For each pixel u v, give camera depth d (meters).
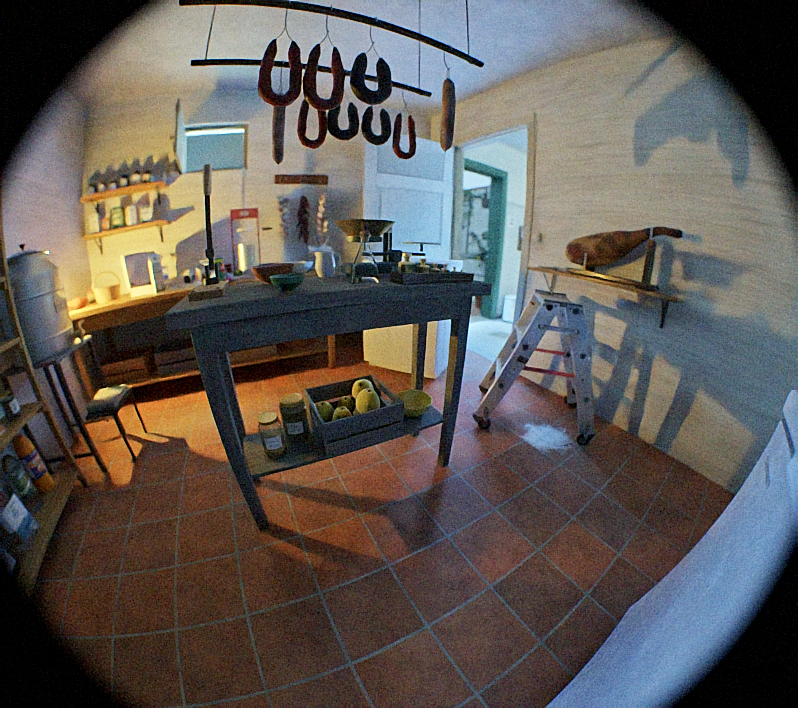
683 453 1.159
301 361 2.468
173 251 1.915
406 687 0.478
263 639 0.566
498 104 1.757
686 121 0.735
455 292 0.900
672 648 0.182
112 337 1.795
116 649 0.373
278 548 0.874
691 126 0.725
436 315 0.959
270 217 2.226
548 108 1.423
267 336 0.714
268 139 1.928
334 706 0.419
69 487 0.754
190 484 1.089
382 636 0.618
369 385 1.149
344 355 2.616
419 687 0.477
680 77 0.627
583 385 1.337
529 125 1.598
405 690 0.470
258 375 2.186
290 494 1.122
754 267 0.696
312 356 2.581
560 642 0.543
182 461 1.217
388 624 0.654
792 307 0.551
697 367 1.066
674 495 0.971
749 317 0.769
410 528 0.996
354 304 0.754
